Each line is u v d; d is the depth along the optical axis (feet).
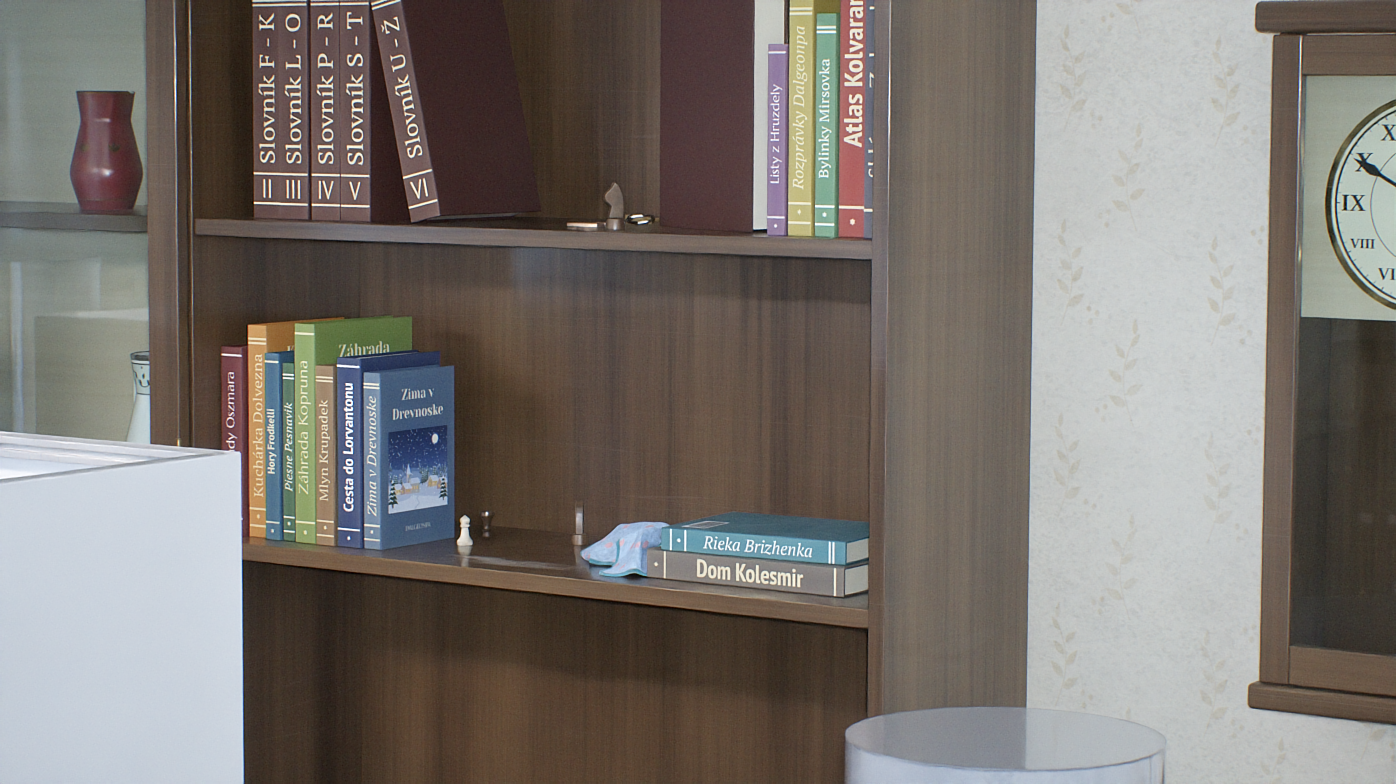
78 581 8.761
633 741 12.182
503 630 12.486
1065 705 11.192
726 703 11.934
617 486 12.136
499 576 11.288
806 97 10.601
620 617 12.173
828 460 11.611
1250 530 10.757
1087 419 11.063
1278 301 10.143
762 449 11.764
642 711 12.149
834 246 10.431
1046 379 11.139
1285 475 10.173
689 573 11.039
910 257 10.423
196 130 11.939
